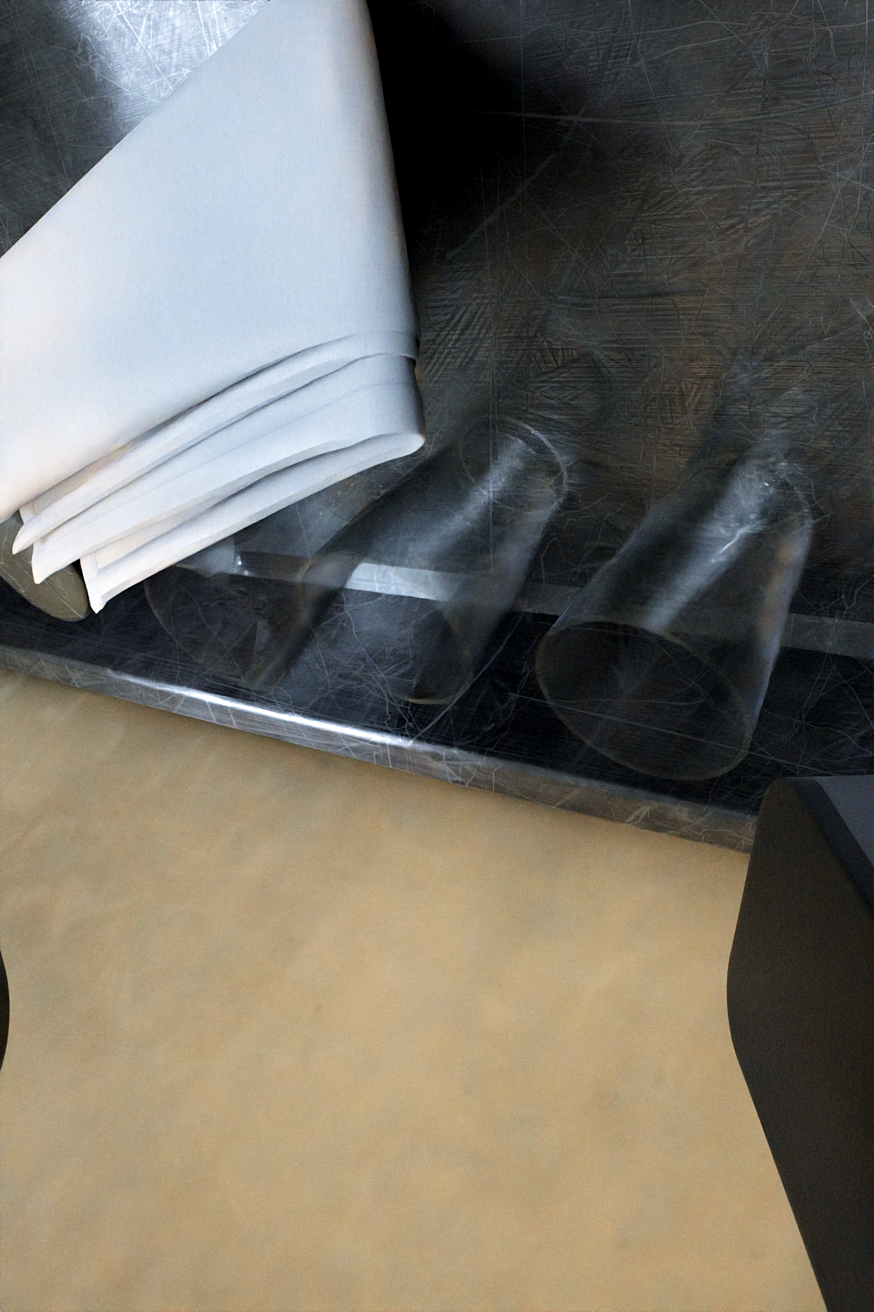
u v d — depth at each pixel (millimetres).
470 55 261
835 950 55
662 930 320
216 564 503
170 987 364
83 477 370
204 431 293
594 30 240
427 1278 263
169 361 281
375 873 374
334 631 436
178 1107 326
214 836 413
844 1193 52
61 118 347
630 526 358
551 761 346
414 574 436
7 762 496
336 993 341
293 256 252
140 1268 287
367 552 445
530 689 374
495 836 369
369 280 242
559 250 293
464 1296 256
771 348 282
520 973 325
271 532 470
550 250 295
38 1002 377
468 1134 291
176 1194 303
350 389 246
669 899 327
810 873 58
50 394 332
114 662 474
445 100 275
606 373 317
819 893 57
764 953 65
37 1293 289
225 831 413
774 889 64
